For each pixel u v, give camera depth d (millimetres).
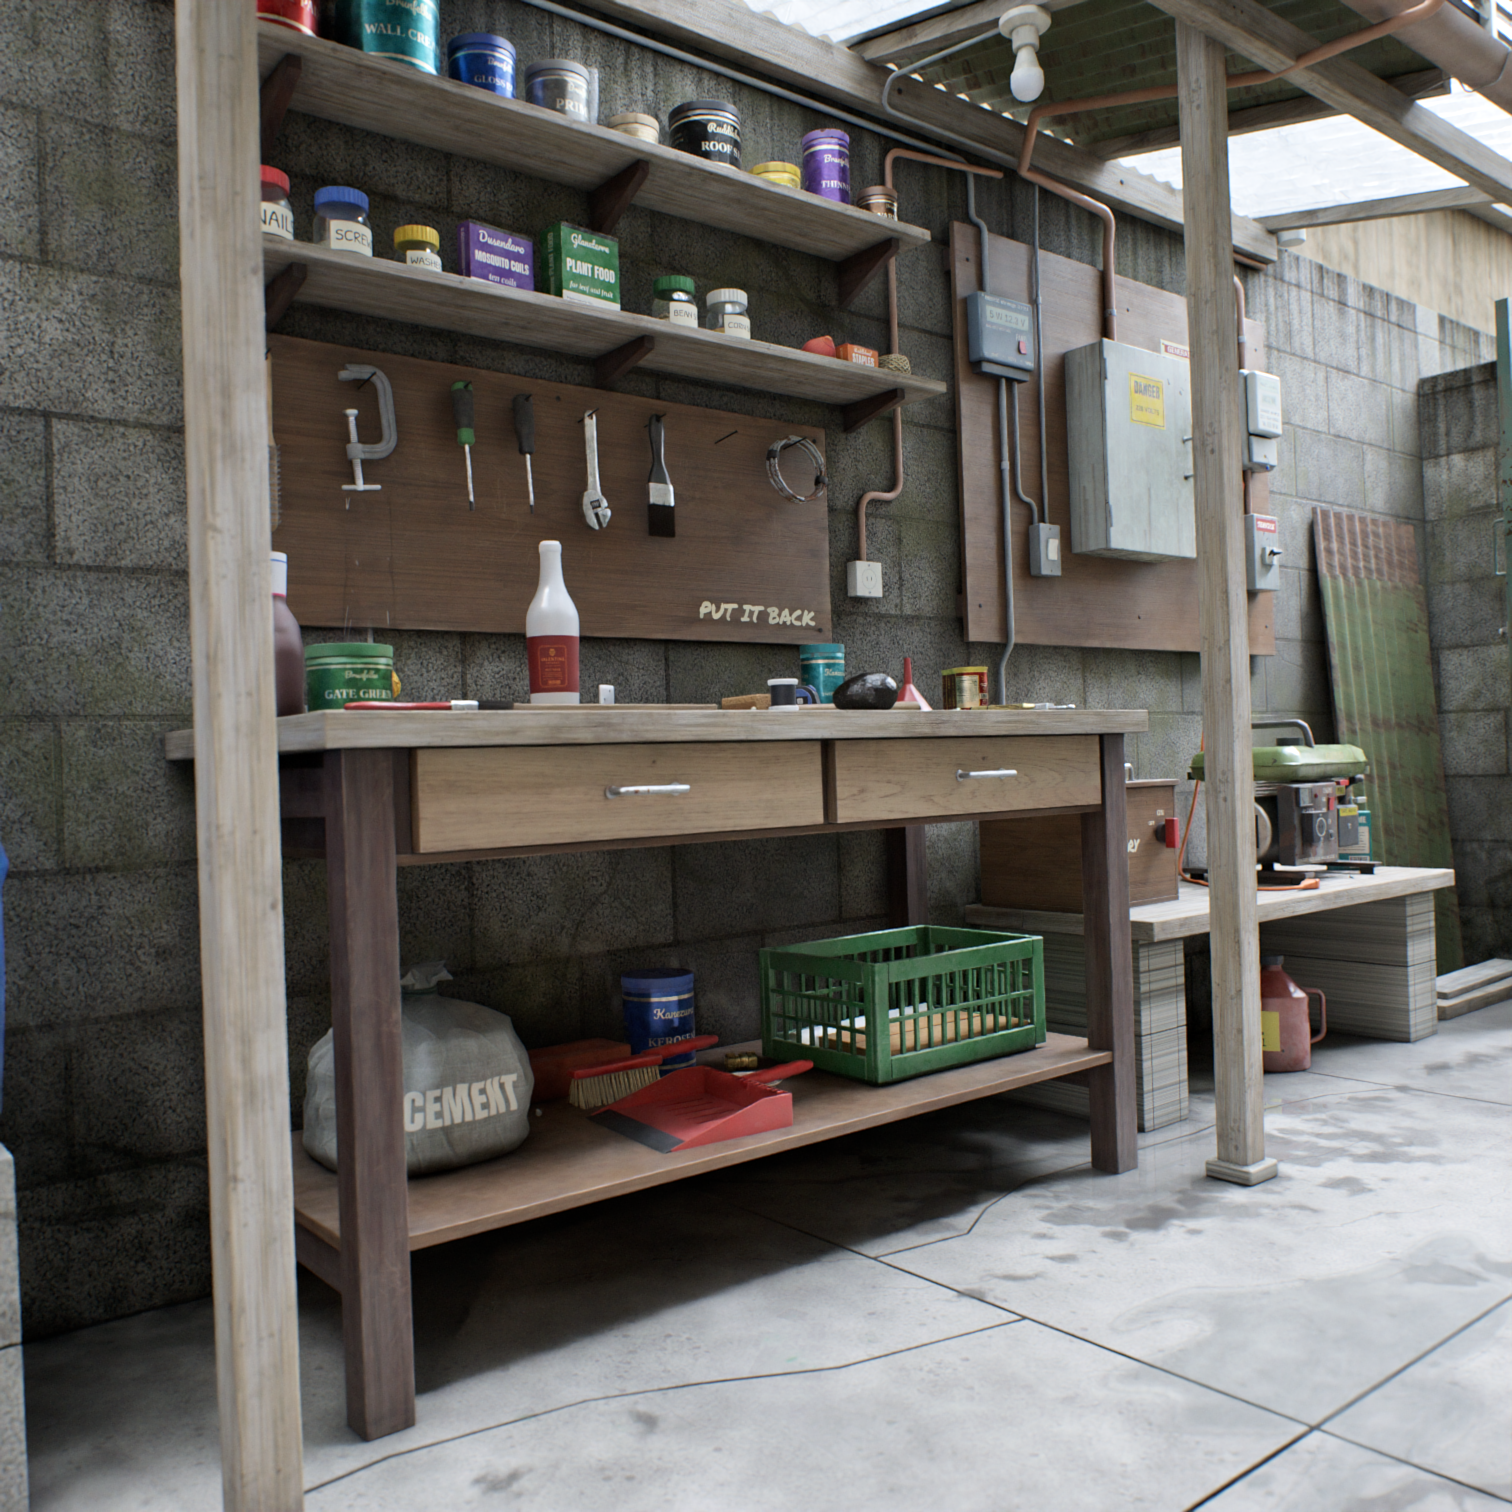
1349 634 3946
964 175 3002
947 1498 1332
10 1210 1319
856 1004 2173
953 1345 1683
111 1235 1843
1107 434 3062
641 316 2210
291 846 1789
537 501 2273
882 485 2815
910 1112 2030
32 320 1809
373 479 2090
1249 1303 1776
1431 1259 1902
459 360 2209
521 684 2268
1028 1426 1471
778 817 1865
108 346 1869
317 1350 1727
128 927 1868
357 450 2027
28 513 1801
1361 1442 1408
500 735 1573
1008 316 2967
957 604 2943
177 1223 1898
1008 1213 2164
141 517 1892
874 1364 1637
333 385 2053
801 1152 2545
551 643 2038
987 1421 1486
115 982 1856
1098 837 2359
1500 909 4221
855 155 2790
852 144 2786
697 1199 2288
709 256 2542
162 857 1899
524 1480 1393
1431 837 4143
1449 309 4875
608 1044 2242
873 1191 2299
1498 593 4204
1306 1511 1284
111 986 1852
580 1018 2324
